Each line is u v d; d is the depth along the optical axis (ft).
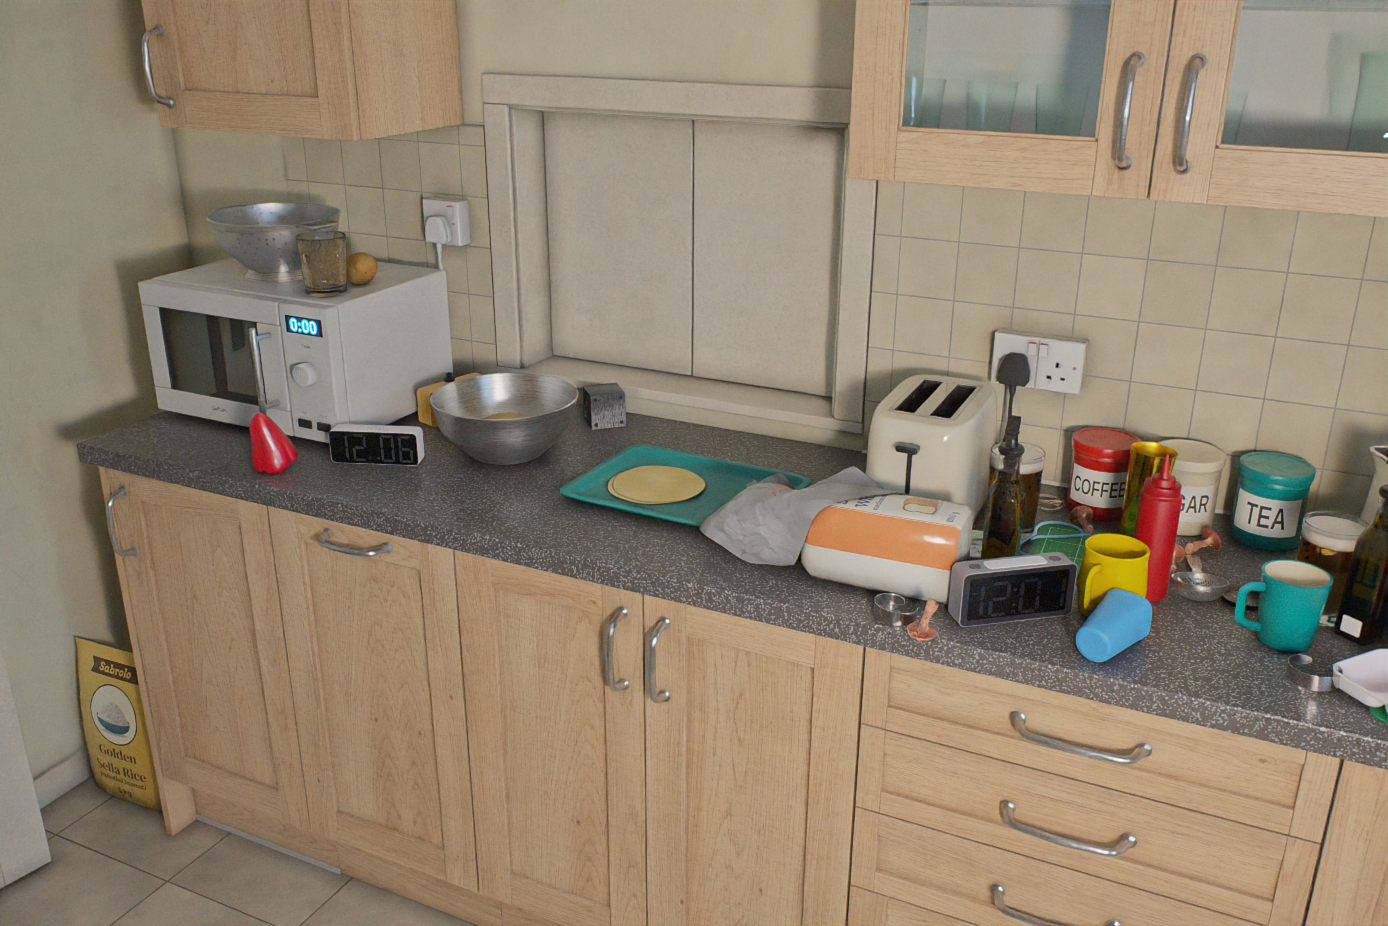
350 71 6.911
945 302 6.874
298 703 7.569
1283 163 5.001
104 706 8.756
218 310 7.404
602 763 6.641
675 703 6.243
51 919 7.895
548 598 6.387
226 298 7.341
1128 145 5.235
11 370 8.204
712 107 7.087
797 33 6.768
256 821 8.534
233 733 8.005
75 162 8.376
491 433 6.896
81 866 8.366
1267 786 5.037
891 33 5.514
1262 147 5.027
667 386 7.985
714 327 7.965
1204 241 6.182
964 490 6.138
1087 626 5.111
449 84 7.709
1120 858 5.429
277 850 8.527
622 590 6.152
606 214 8.040
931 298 6.902
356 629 7.153
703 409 7.829
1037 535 6.247
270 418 7.007
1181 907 5.364
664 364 8.223
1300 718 4.759
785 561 5.831
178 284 7.580
